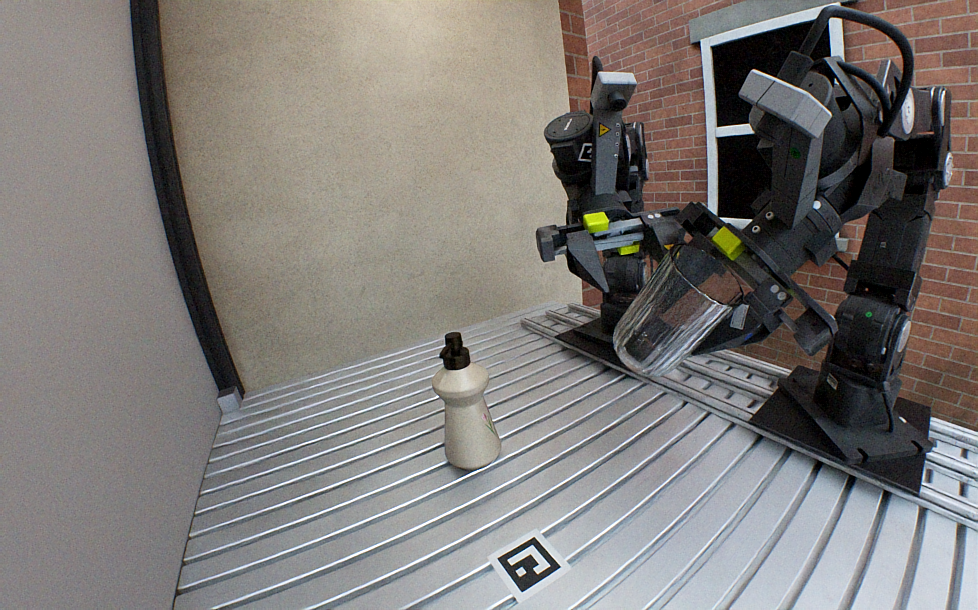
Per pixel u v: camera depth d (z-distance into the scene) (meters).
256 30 0.590
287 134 0.689
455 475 0.414
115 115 0.341
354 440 0.493
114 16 0.319
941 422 0.302
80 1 0.235
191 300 0.542
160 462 0.316
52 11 0.191
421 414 0.549
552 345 0.748
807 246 0.215
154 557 0.237
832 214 0.202
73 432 0.195
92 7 0.261
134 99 0.400
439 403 0.576
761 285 0.232
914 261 0.263
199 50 0.542
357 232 0.828
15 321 0.158
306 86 0.681
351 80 0.729
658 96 2.177
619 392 0.550
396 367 0.721
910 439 0.282
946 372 1.137
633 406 0.509
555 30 0.972
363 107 0.761
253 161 0.665
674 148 2.210
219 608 0.238
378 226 0.852
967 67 0.797
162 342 0.411
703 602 0.226
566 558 0.292
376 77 0.756
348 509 0.366
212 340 0.576
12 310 0.157
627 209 0.392
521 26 0.912
